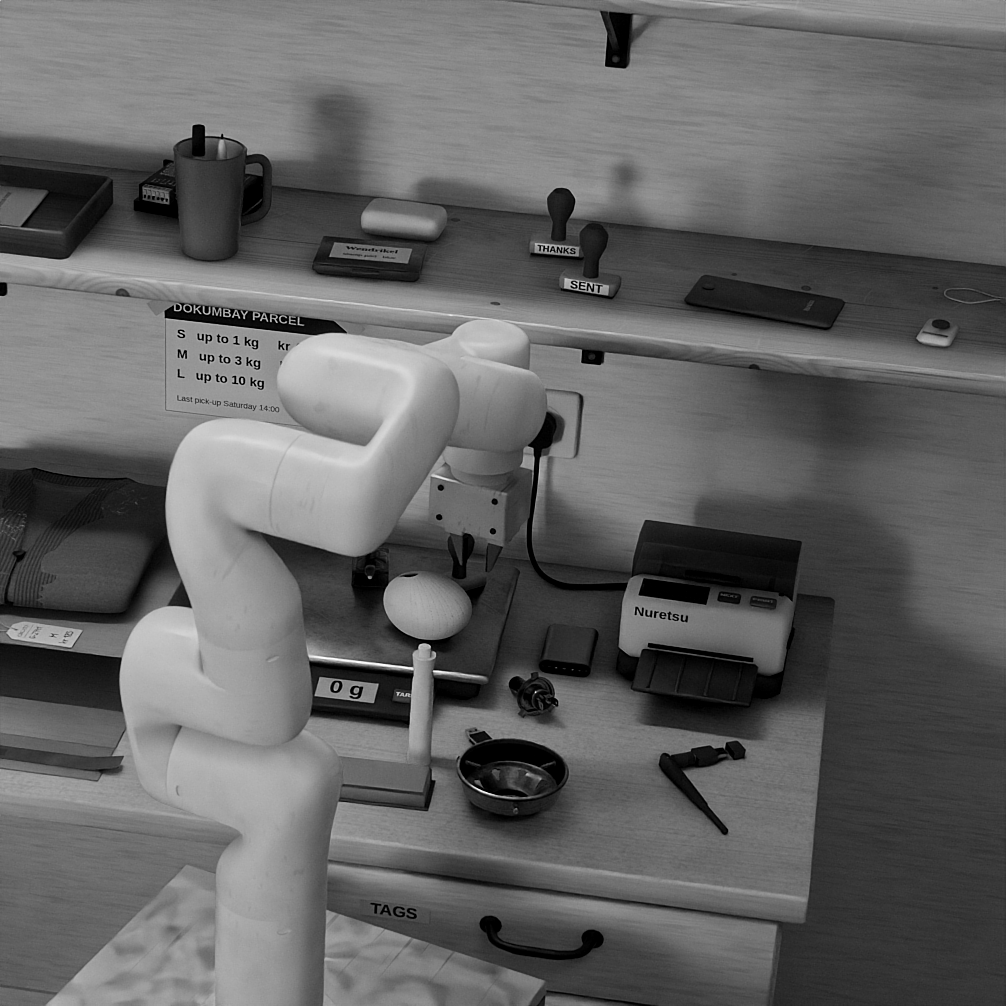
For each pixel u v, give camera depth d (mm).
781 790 2633
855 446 2906
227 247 2653
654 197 2806
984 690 3025
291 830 2154
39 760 2593
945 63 2692
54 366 3006
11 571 2710
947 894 3161
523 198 2828
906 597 2984
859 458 2912
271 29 2781
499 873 2506
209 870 3307
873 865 3158
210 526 2006
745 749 2680
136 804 2542
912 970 3220
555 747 2678
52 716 2668
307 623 2791
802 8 2384
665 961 2539
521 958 2563
